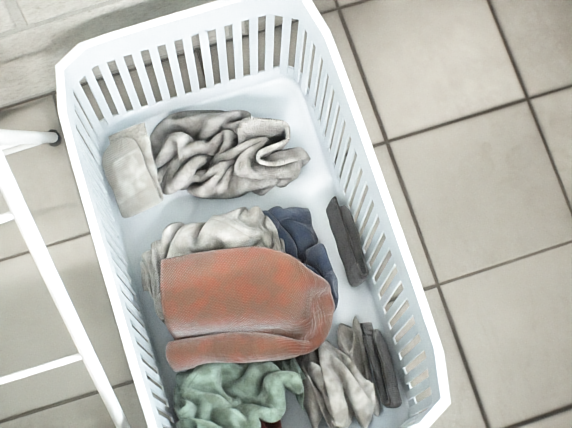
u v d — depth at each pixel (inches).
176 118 65.32
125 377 62.58
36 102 66.50
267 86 66.61
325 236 64.43
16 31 58.85
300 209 63.49
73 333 46.91
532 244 64.45
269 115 66.18
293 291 58.10
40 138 54.36
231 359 58.66
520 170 65.52
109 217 60.95
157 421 52.93
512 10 67.98
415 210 64.93
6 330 63.20
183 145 63.09
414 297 54.14
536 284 63.88
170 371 62.55
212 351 58.55
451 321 63.44
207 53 61.27
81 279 63.92
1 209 64.91
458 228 64.67
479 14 67.90
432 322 53.38
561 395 62.35
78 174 55.13
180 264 59.11
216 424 57.82
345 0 68.10
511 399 62.30
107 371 62.65
